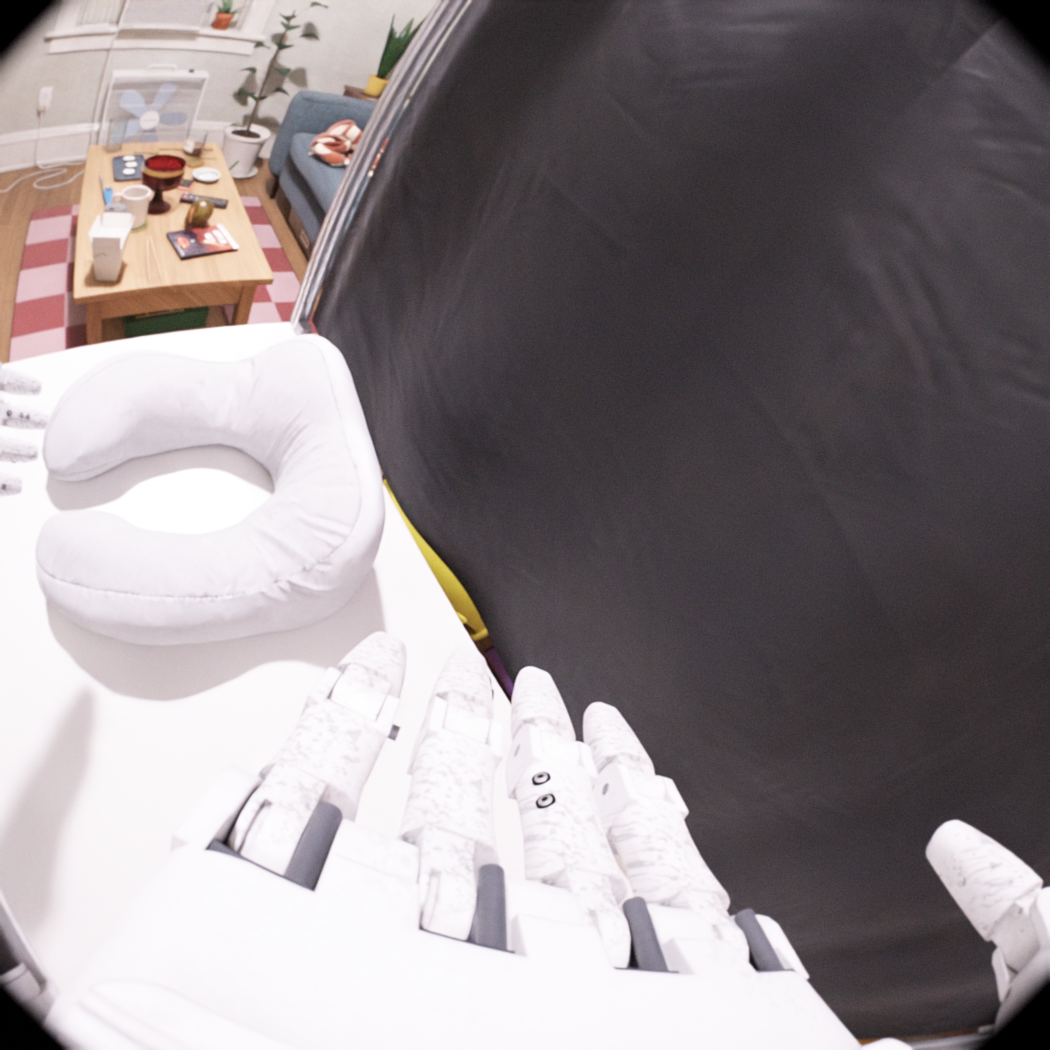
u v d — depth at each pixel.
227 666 0.361
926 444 0.209
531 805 0.075
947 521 0.204
